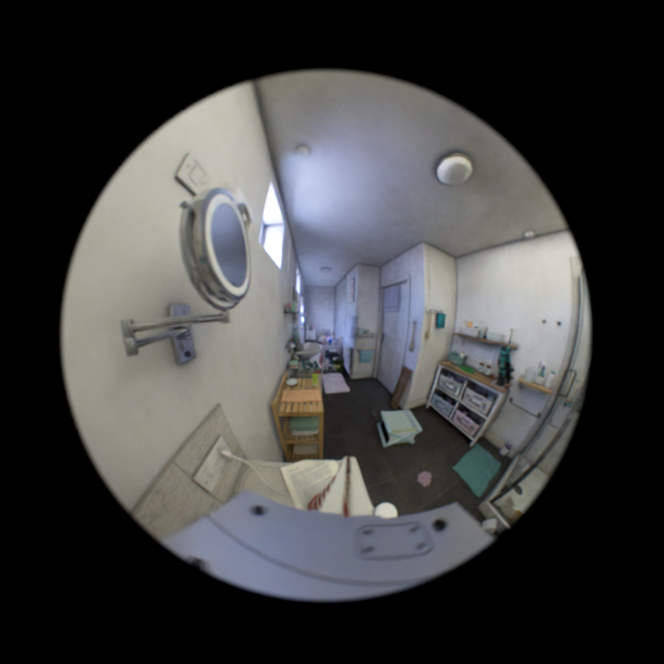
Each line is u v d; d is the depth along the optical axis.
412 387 1.520
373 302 2.427
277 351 1.038
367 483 0.684
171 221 0.098
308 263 2.356
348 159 0.380
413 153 0.238
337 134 0.220
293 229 1.207
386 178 0.479
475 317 1.083
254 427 0.487
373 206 0.795
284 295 1.274
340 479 0.077
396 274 1.819
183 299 0.183
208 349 0.275
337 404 1.860
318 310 4.758
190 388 0.196
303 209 0.884
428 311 1.313
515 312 0.548
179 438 0.127
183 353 0.180
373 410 1.682
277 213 0.784
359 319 2.458
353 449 1.069
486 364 0.909
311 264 2.415
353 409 1.734
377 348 2.563
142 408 0.074
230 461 0.248
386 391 2.146
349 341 2.941
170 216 0.091
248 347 0.528
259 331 0.661
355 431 1.321
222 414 0.285
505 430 0.460
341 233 1.304
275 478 0.286
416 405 1.597
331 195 0.715
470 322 1.107
